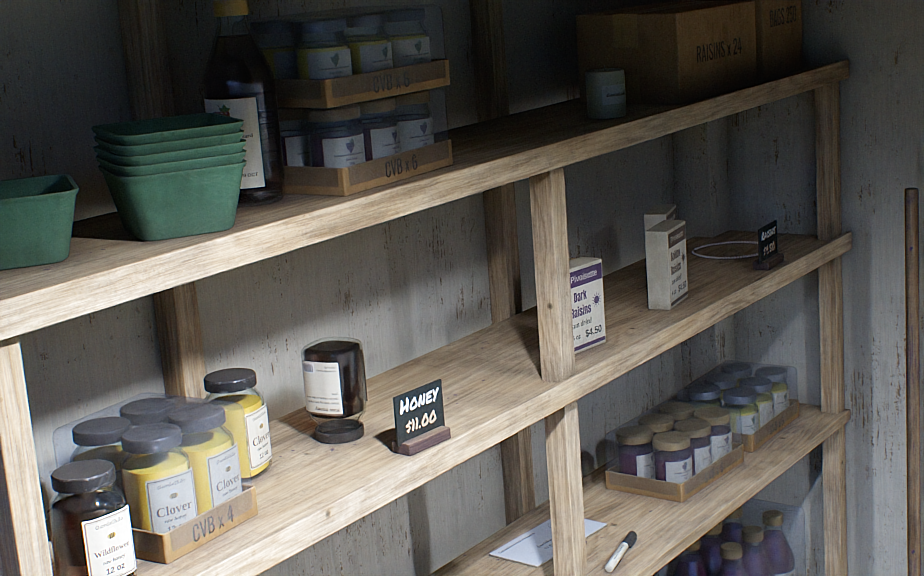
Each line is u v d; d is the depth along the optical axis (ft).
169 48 6.487
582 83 8.668
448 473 8.407
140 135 5.274
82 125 6.131
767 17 9.139
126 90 6.307
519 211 8.805
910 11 9.466
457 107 8.231
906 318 9.397
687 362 10.604
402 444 6.391
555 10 8.968
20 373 4.630
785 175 10.180
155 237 5.427
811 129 10.004
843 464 10.345
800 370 10.441
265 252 5.390
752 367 10.643
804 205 10.152
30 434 4.678
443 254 8.222
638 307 8.565
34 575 4.729
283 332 7.209
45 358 6.061
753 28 8.948
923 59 9.488
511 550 8.303
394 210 5.981
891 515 10.305
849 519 10.488
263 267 7.064
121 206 5.532
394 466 6.273
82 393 6.230
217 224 5.509
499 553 8.274
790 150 10.119
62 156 6.059
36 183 5.456
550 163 6.896
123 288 4.858
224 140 5.427
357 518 5.927
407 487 6.181
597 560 8.124
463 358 7.783
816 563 10.709
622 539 8.377
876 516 10.369
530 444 8.838
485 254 8.551
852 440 10.341
